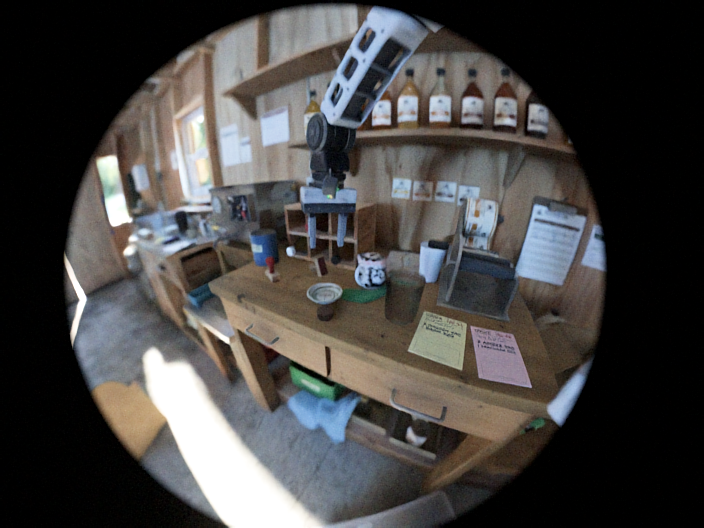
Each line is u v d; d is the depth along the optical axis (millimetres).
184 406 1025
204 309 925
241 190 790
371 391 442
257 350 858
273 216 879
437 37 406
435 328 418
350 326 438
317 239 791
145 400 802
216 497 614
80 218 1857
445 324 427
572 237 504
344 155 358
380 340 397
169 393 1088
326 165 339
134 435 681
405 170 753
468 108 467
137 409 742
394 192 813
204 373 1273
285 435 940
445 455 695
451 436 769
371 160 802
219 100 1162
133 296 2193
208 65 1023
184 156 1599
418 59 536
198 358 1392
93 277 2176
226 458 796
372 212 716
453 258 540
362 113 299
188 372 1265
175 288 1405
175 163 1775
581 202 455
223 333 776
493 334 385
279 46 808
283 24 730
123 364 1226
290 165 1006
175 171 1834
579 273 534
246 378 962
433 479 586
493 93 476
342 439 911
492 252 501
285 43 787
